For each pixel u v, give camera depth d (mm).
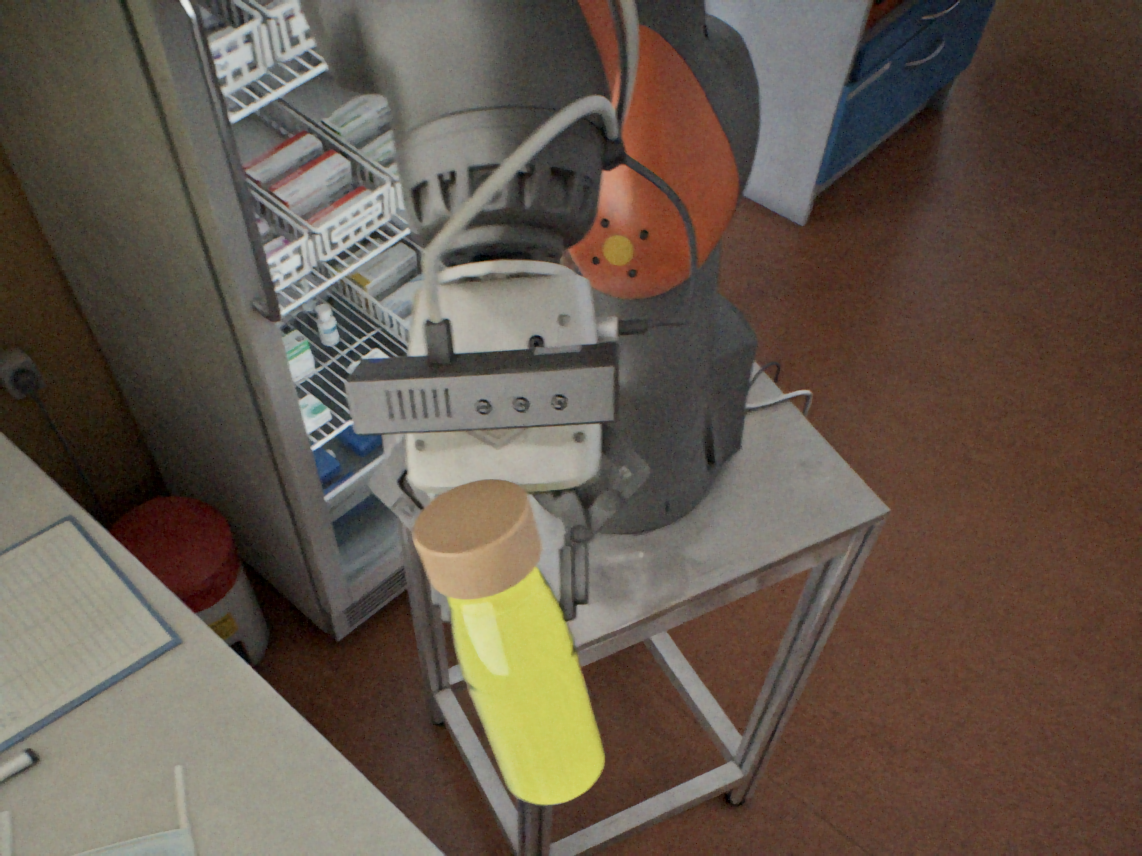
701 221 853
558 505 515
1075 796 1845
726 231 2677
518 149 416
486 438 500
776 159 2615
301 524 1720
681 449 1114
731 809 1851
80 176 1463
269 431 1549
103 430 2102
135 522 1827
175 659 1020
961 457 2256
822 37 2372
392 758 1931
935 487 2218
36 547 1093
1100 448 2247
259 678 1005
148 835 920
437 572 474
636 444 1086
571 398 440
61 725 985
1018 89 2872
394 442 1271
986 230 2614
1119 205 2622
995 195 2675
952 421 2310
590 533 515
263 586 2156
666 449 1101
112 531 1830
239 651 1887
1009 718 1927
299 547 1813
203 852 911
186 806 935
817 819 1836
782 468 1208
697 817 1845
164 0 1069
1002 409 2319
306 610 2041
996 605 2057
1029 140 2768
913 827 1823
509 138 454
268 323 1385
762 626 2055
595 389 436
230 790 942
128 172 1334
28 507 1128
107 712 991
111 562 1082
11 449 1172
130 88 1189
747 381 1149
